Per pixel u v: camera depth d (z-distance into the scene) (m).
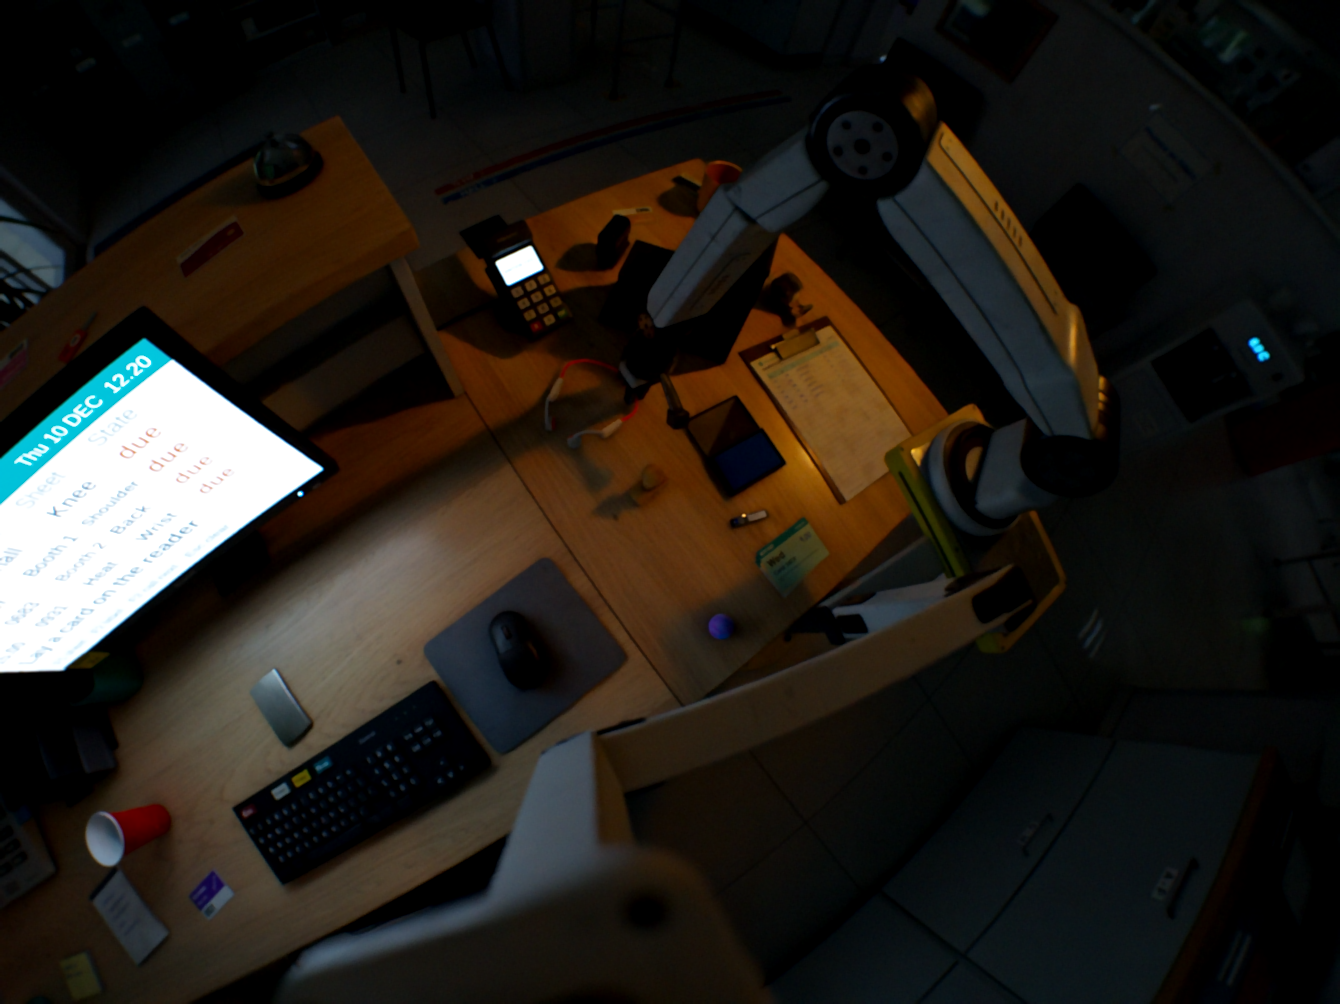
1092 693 1.433
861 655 0.214
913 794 1.273
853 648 0.216
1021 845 0.888
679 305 0.470
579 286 0.816
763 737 0.195
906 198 0.243
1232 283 0.867
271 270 0.374
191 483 0.362
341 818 0.508
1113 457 0.278
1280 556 1.870
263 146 0.365
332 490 0.660
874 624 0.362
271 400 0.535
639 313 0.556
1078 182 1.202
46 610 0.302
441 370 0.646
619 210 0.886
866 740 1.320
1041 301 0.252
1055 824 0.862
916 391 0.833
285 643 0.584
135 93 1.569
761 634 0.667
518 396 0.739
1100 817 0.770
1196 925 0.416
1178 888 0.479
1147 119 0.878
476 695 0.597
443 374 0.658
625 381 0.662
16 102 1.162
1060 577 0.444
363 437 0.691
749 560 0.699
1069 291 1.481
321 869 0.489
